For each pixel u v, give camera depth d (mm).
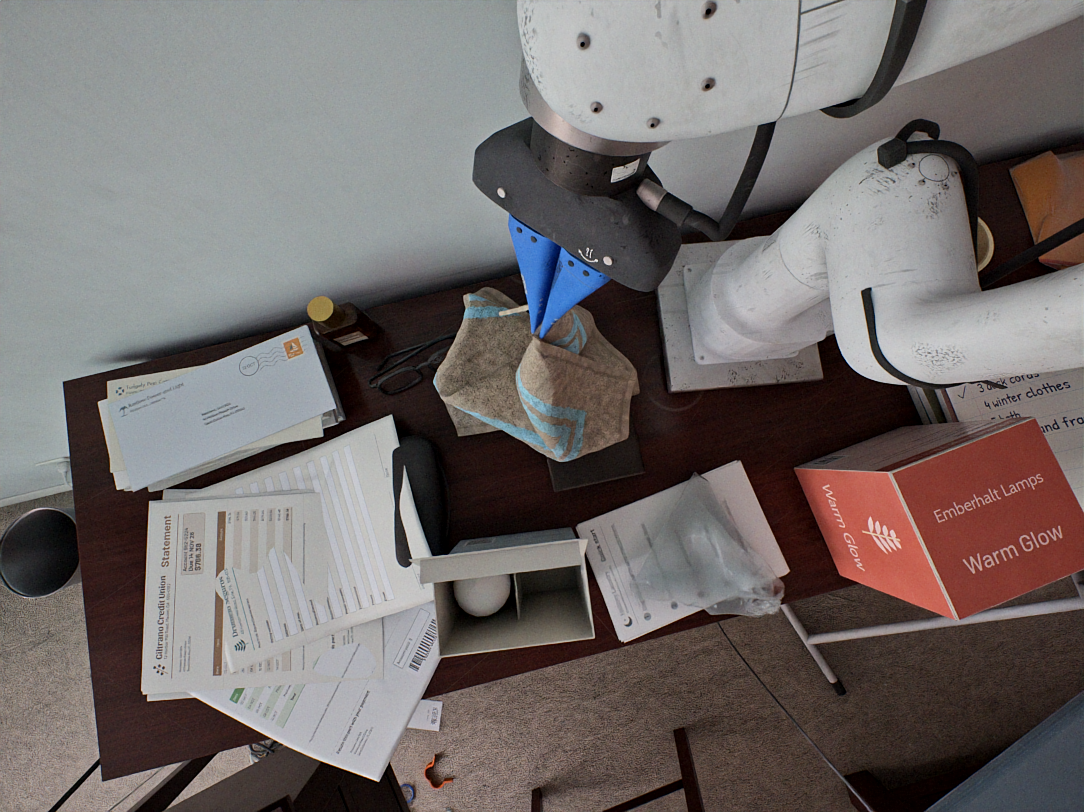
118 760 504
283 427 504
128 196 331
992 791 597
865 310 290
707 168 489
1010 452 401
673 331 558
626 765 1298
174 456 499
